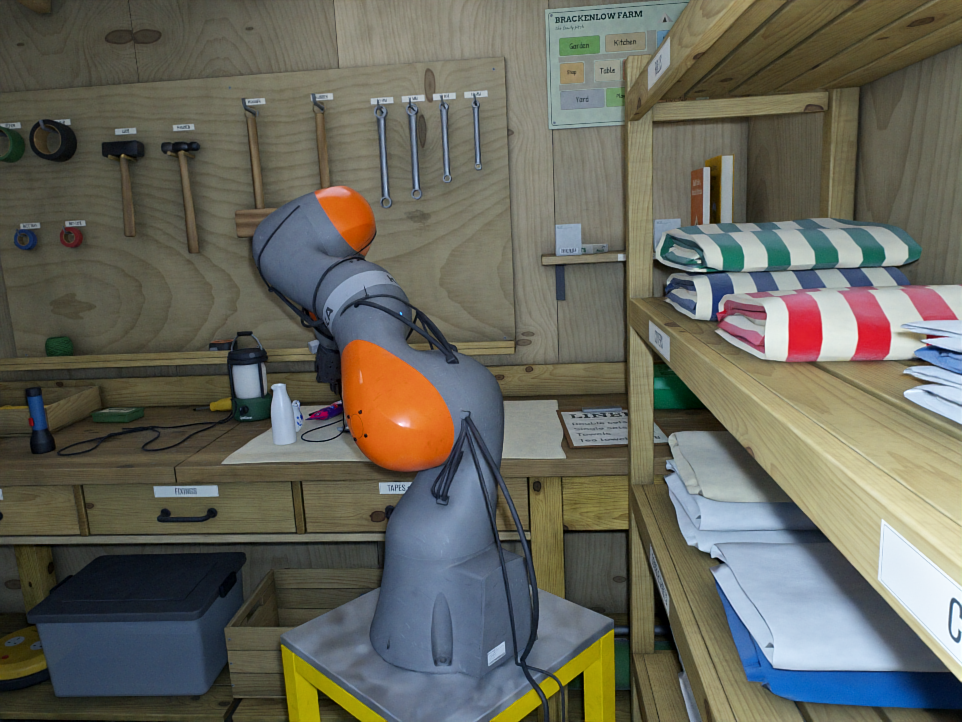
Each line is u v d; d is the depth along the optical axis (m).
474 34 1.873
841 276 0.951
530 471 1.478
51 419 1.870
